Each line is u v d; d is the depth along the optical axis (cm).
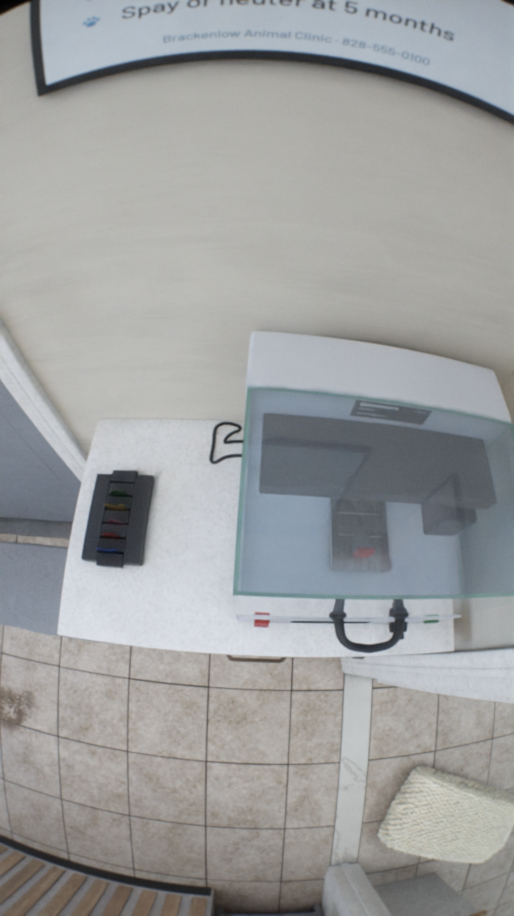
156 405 62.1
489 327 39.7
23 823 101.2
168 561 57.5
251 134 19.6
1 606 135.0
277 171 23.7
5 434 81.5
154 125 17.6
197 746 124.4
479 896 93.8
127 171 22.4
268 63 11.6
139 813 111.8
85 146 18.2
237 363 52.1
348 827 114.2
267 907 97.1
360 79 12.5
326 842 111.4
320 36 7.8
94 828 106.4
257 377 37.0
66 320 41.5
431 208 25.4
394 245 31.0
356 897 80.5
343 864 106.1
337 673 137.2
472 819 100.1
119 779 116.5
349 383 37.5
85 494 60.3
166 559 57.5
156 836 108.4
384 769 123.8
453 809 103.3
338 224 29.5
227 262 35.1
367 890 84.4
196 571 57.2
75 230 28.2
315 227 30.1
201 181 24.7
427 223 27.3
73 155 18.9
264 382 36.9
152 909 76.4
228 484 62.3
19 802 105.2
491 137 14.8
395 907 81.5
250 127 18.8
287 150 21.3
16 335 42.4
